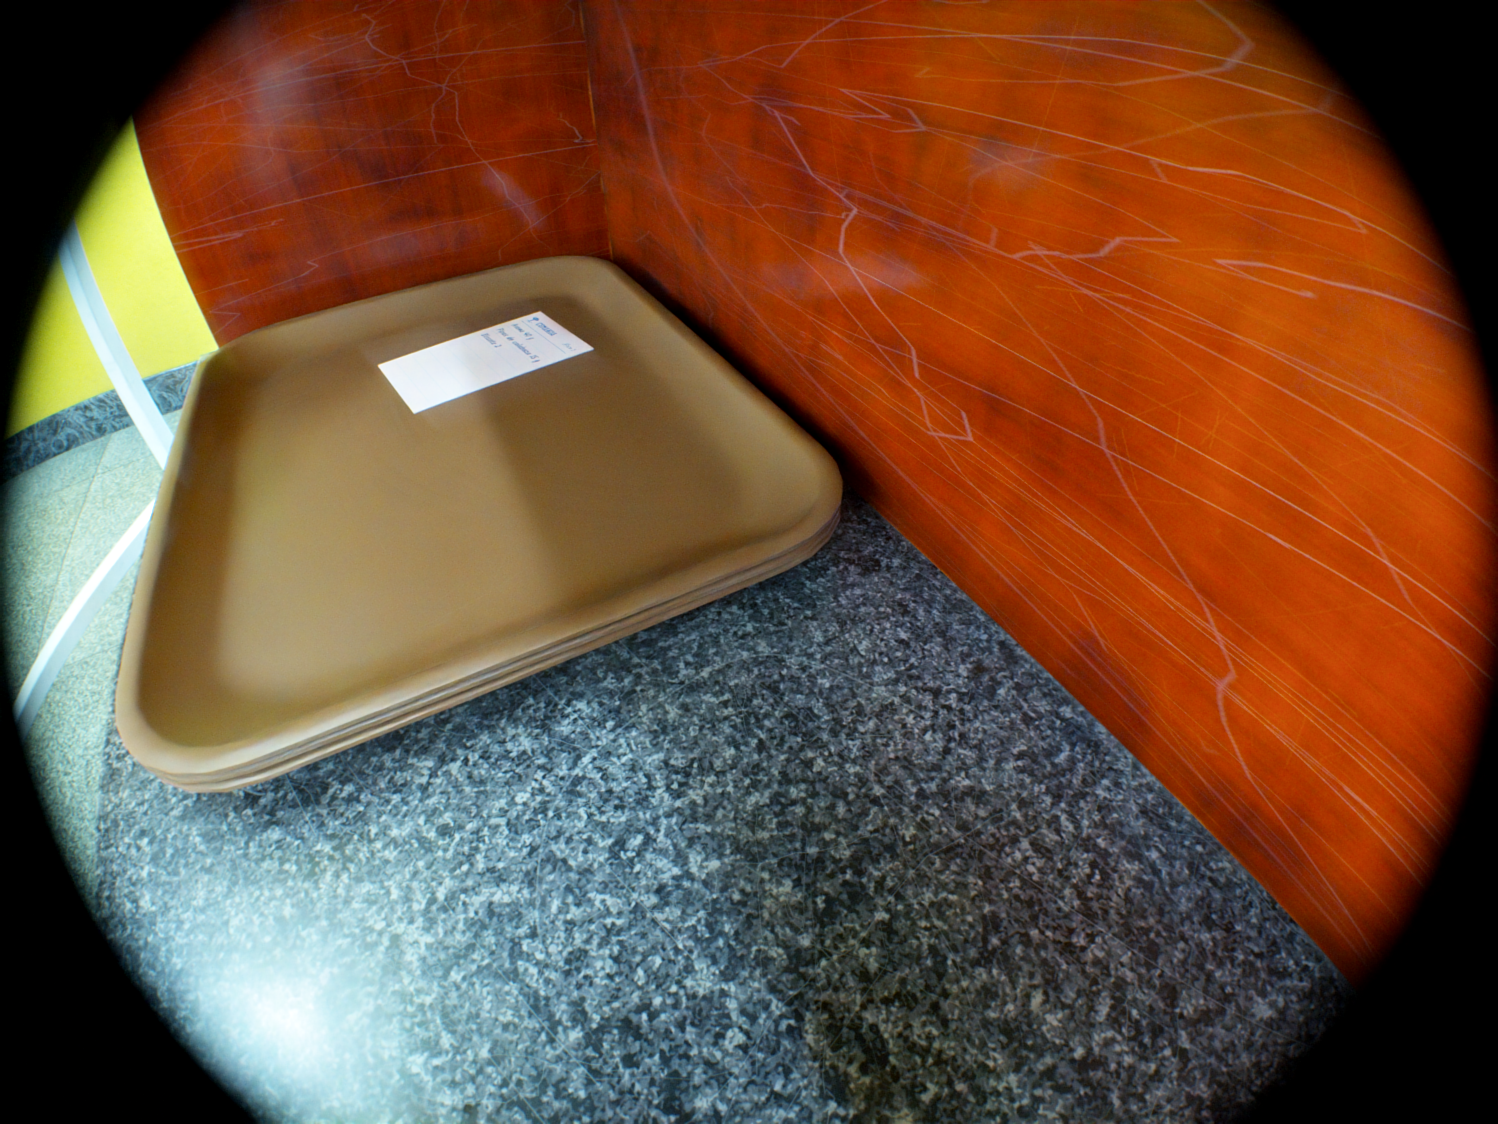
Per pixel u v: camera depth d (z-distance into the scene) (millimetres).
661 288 448
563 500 285
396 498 288
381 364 384
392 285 456
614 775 204
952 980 159
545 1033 151
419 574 252
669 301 442
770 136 269
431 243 452
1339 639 134
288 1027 147
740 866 183
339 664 219
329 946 164
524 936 168
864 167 225
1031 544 217
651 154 386
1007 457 213
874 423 275
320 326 411
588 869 182
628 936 169
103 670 825
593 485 292
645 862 184
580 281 460
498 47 397
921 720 217
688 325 426
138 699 189
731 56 272
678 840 189
